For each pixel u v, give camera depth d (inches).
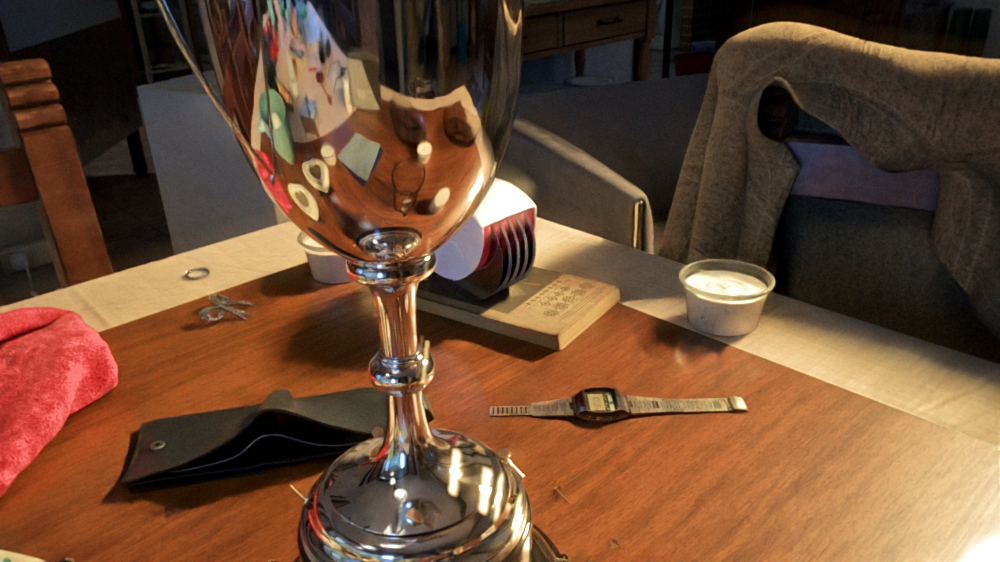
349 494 13.76
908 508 17.75
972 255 25.64
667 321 26.04
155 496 18.96
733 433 20.44
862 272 32.33
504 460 15.25
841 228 32.12
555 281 27.65
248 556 17.08
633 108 66.22
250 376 23.78
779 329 25.35
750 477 18.87
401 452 13.59
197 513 18.37
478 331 25.85
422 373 12.98
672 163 66.05
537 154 52.85
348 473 14.24
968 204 25.85
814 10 154.51
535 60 125.12
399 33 9.11
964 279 25.84
